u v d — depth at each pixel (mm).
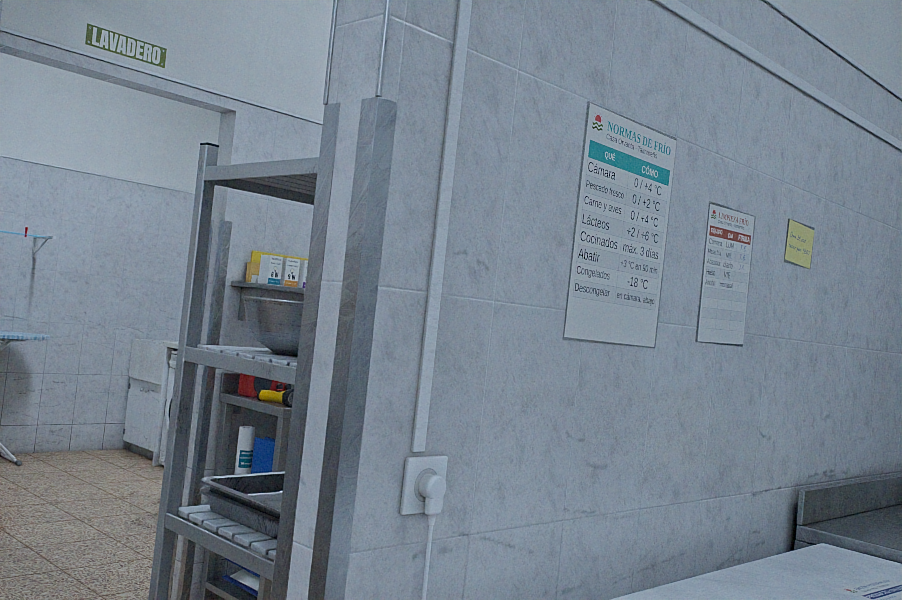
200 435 3539
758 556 2157
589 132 1564
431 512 1290
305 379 1274
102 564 4075
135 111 6825
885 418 2731
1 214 6191
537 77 1455
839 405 2466
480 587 1432
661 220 1752
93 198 6635
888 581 1857
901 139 2677
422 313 1301
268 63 3660
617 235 1646
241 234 3617
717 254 1922
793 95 2139
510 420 1460
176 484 1695
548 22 1466
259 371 1504
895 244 2700
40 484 5502
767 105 2047
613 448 1683
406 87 1251
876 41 2485
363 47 1248
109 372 6803
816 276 2304
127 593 3729
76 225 6558
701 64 1825
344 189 1251
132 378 6838
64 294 6527
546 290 1507
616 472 1695
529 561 1519
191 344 1698
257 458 3440
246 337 3664
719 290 1938
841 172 2375
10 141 6205
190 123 7155
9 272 6251
